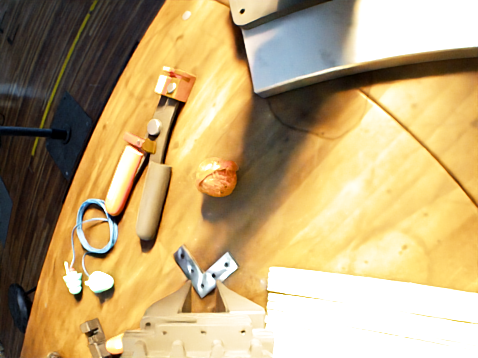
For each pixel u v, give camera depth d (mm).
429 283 199
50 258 532
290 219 255
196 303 344
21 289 1638
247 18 192
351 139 205
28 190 2391
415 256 201
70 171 1920
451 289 190
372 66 169
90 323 464
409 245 202
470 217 169
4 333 3897
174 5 250
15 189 2568
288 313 272
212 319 164
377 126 190
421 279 203
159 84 270
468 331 179
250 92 241
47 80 1880
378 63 164
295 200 248
